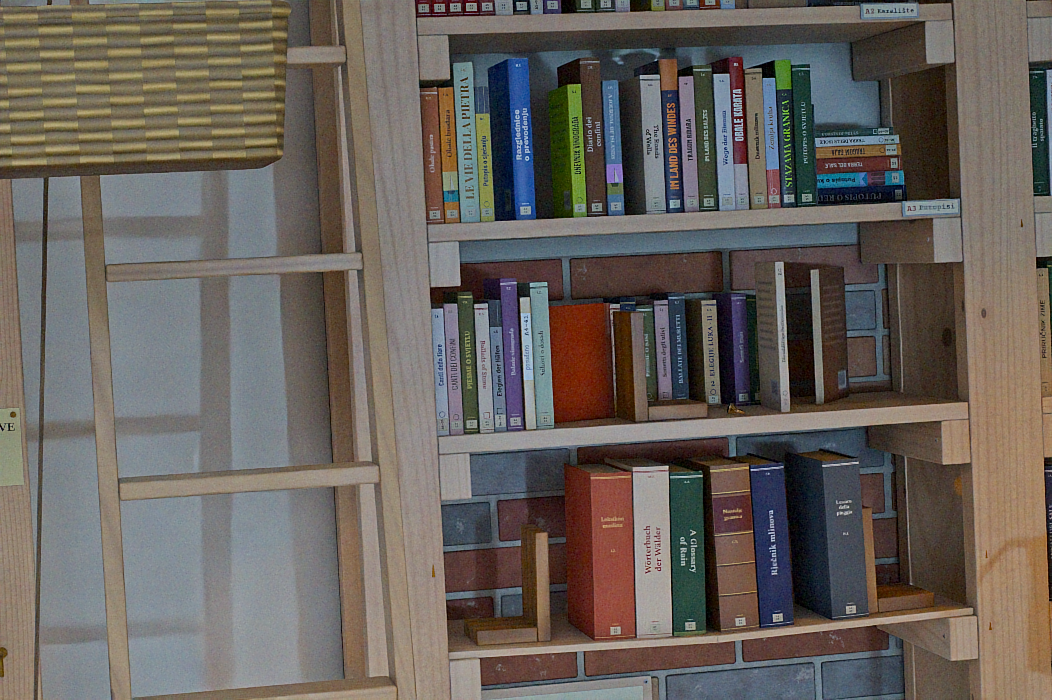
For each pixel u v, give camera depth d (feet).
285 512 11.162
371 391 8.912
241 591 11.131
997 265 10.750
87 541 10.969
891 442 11.406
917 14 10.617
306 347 11.153
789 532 11.714
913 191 11.596
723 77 10.488
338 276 11.002
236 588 11.126
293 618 11.189
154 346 11.000
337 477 8.767
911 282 11.611
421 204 10.169
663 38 10.906
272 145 7.212
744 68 11.563
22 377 9.840
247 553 11.131
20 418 9.840
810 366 11.697
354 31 9.115
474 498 11.375
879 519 11.815
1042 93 10.834
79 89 7.058
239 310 11.079
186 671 11.090
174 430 11.035
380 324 8.922
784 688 11.733
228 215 11.051
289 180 11.106
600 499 10.495
